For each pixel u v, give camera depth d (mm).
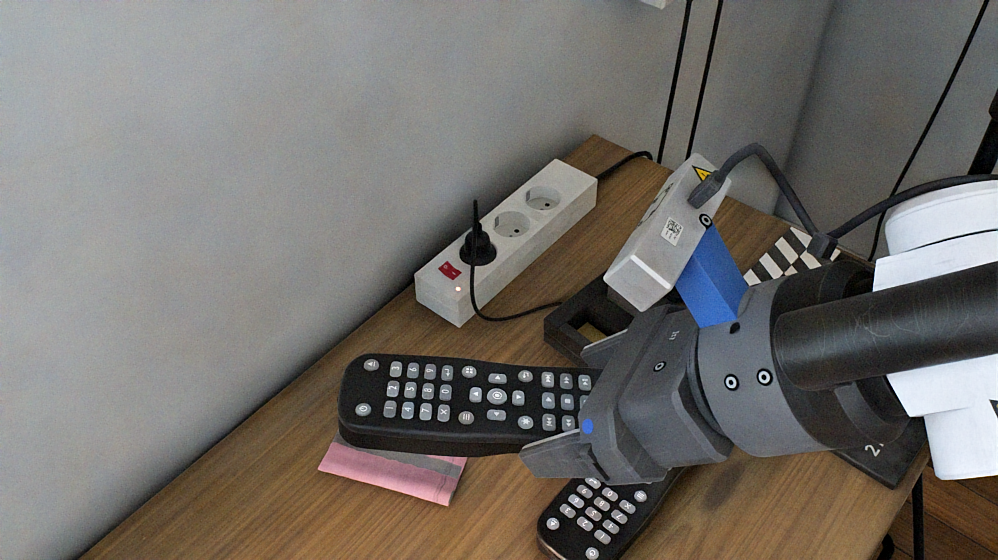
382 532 712
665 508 722
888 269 387
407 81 764
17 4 473
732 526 711
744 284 447
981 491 1618
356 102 726
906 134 1655
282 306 775
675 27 1132
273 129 668
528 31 874
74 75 521
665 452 479
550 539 675
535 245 902
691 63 1226
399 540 707
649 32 1082
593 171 1013
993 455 349
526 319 862
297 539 709
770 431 428
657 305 826
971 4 1436
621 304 825
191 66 584
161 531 716
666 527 711
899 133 1664
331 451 756
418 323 861
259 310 754
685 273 430
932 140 1627
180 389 723
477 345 841
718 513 719
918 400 374
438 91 805
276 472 751
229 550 704
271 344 788
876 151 1718
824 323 370
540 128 983
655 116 1216
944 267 369
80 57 519
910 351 345
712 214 435
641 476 479
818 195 1867
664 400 457
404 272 903
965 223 366
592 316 828
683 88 1246
